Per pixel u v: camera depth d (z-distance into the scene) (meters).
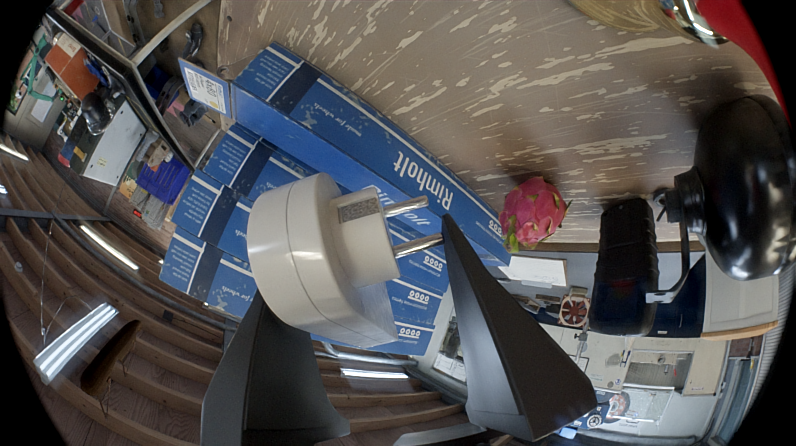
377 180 0.261
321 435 0.069
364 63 0.197
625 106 0.116
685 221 0.073
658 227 0.201
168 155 1.125
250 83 0.175
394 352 0.391
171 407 0.840
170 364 1.280
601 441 1.302
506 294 0.058
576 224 0.309
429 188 0.293
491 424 0.057
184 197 0.205
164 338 1.621
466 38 0.141
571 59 0.114
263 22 0.163
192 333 2.248
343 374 3.165
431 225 0.337
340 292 0.063
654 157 0.132
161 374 1.107
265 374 0.053
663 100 0.085
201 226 0.219
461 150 0.274
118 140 0.555
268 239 0.061
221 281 0.230
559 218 0.223
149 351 1.149
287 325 0.074
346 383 3.186
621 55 0.085
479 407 0.068
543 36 0.111
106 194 2.549
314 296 0.062
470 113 0.214
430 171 0.297
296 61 0.202
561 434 1.477
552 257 0.447
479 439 0.059
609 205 0.231
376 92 0.231
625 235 0.189
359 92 0.239
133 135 0.688
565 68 0.124
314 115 0.213
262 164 0.272
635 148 0.141
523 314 0.053
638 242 0.167
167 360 1.269
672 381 0.723
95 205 2.267
